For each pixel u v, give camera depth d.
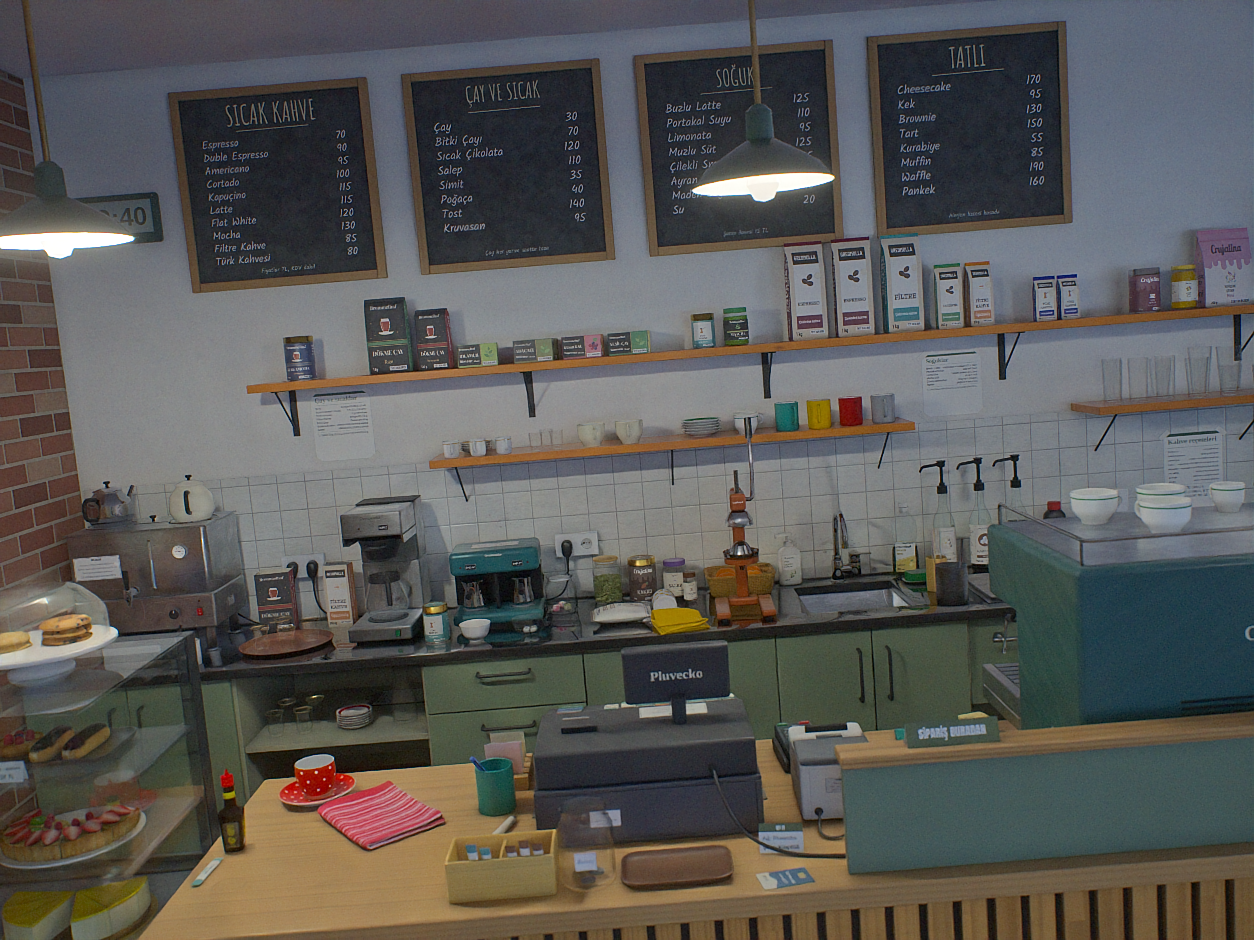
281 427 4.019
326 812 2.237
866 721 3.546
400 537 3.701
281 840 2.165
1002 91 3.890
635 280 3.970
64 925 2.075
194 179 3.898
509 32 3.782
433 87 3.870
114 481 4.036
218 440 4.022
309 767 2.384
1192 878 1.820
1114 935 1.860
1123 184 3.947
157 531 3.670
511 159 3.901
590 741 2.068
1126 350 4.016
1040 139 3.910
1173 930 1.860
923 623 3.510
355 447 4.028
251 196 3.907
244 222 3.917
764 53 3.859
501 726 3.536
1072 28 3.883
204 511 3.770
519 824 2.151
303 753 4.151
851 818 1.844
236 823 2.117
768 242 3.933
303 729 3.702
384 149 3.909
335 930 1.816
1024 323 3.758
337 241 3.928
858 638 3.514
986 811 1.845
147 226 3.901
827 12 3.850
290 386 3.758
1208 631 1.890
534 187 3.913
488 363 3.798
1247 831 1.853
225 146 3.886
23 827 2.071
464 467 4.033
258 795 2.400
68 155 3.901
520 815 2.192
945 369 4.016
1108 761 1.837
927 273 3.977
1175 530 2.075
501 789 2.192
